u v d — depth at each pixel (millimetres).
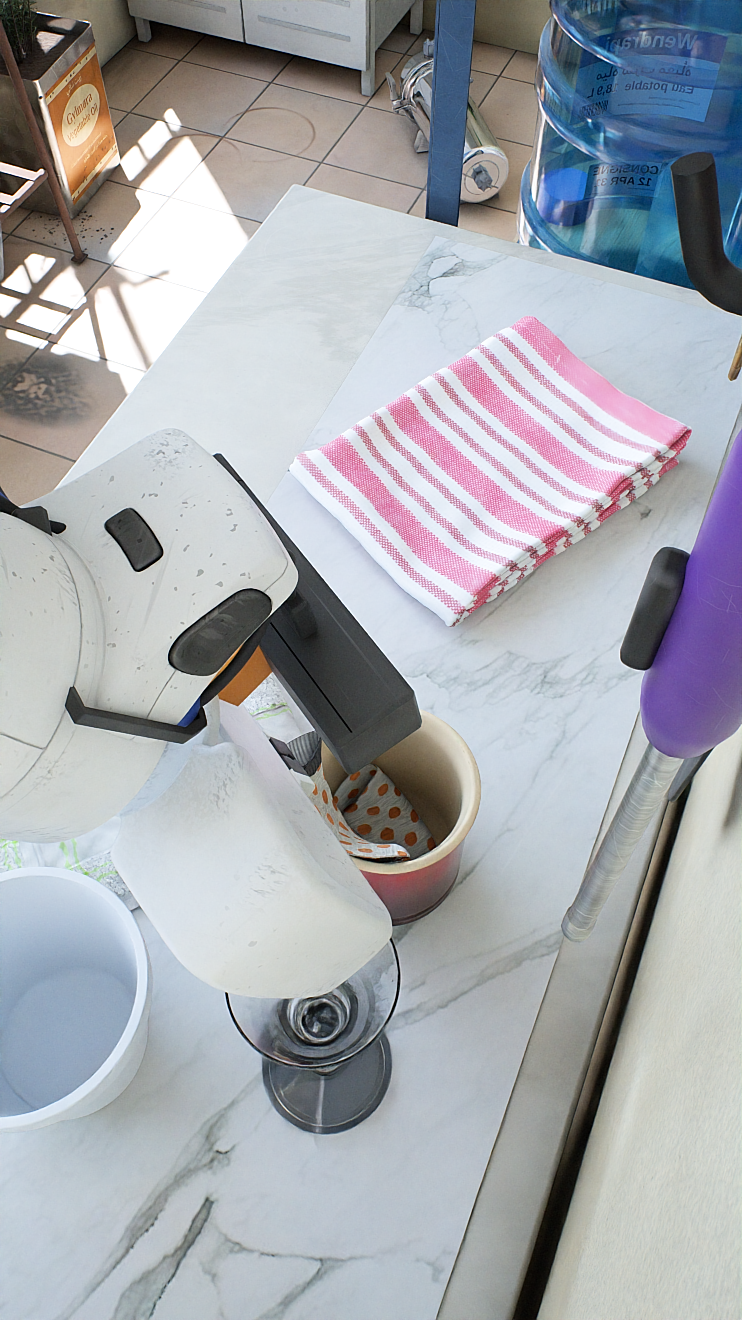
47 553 271
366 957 355
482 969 540
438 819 571
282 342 796
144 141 2399
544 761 604
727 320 809
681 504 709
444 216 897
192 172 2337
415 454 713
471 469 710
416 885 497
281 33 2439
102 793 291
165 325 2062
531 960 542
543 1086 510
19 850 561
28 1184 486
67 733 267
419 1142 496
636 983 536
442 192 879
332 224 873
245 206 2269
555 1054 518
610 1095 487
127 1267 468
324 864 348
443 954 544
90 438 1899
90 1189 485
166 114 2457
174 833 327
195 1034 522
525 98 2499
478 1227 478
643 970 528
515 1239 475
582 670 638
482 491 699
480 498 695
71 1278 465
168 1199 482
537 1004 530
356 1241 474
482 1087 509
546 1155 494
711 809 497
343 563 681
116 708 274
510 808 588
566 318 810
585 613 660
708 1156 281
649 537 694
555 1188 559
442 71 796
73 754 272
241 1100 505
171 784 332
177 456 301
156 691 284
